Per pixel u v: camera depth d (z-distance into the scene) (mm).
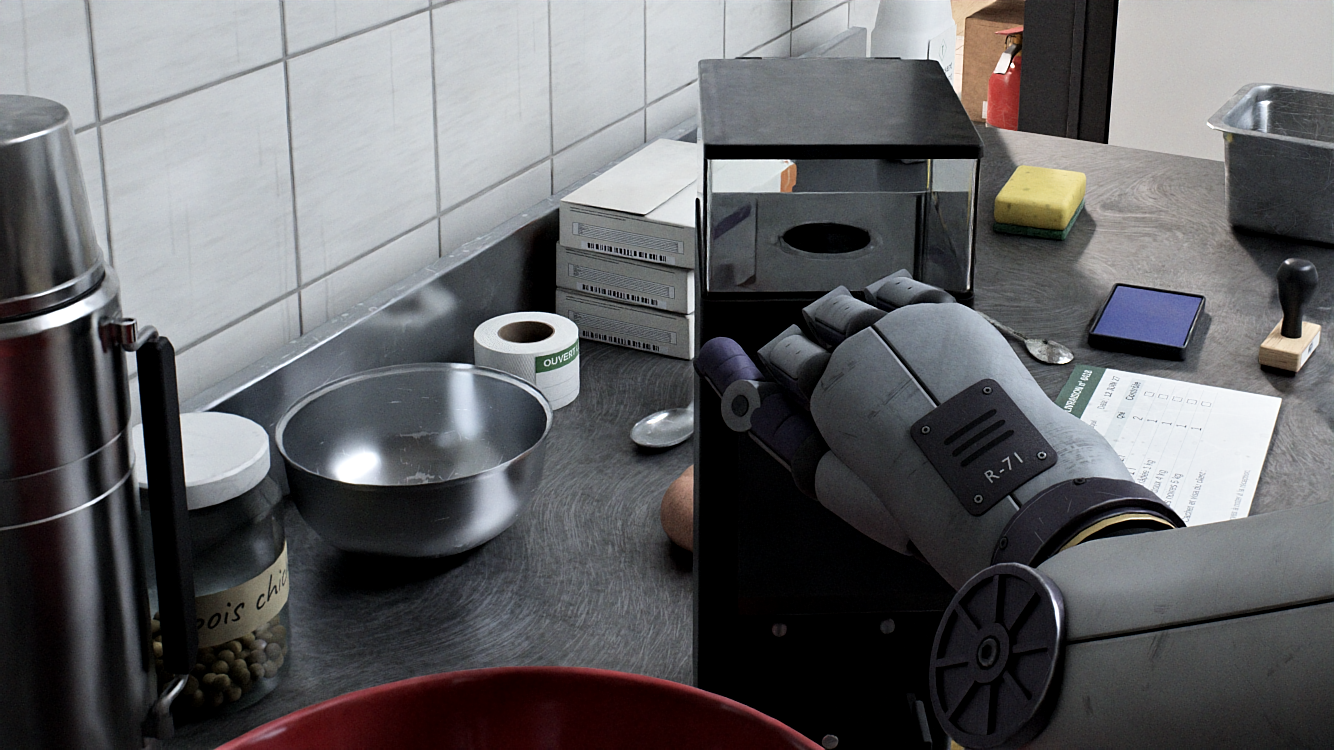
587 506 1121
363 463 1125
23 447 736
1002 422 581
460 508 1012
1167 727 391
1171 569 405
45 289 734
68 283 742
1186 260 1551
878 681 807
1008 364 602
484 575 1042
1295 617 371
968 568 563
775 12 1781
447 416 1146
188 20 1026
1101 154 1827
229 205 1080
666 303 1324
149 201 1017
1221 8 2961
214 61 1051
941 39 1782
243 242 1096
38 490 745
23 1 915
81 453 755
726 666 814
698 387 795
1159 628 396
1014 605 431
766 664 800
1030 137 1876
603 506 1122
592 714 699
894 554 747
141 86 999
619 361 1325
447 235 1300
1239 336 1399
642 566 1056
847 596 744
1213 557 399
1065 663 412
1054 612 418
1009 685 419
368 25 1181
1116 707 400
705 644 810
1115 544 432
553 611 1009
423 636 982
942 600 749
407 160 1242
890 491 585
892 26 1751
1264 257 1563
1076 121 3147
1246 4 2946
